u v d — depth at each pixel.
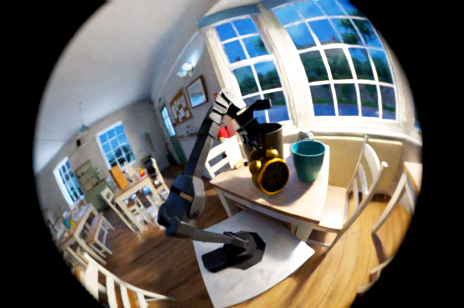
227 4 0.464
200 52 0.990
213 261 0.339
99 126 2.092
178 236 0.171
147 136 3.394
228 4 0.465
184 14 0.606
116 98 1.819
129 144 3.085
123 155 2.950
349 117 0.657
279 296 0.300
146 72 1.683
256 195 0.525
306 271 0.408
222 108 0.275
